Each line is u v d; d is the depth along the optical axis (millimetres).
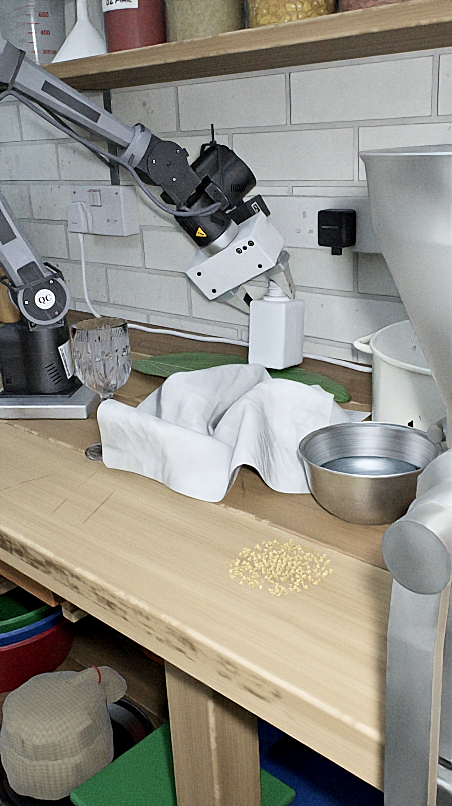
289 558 601
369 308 1072
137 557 619
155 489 737
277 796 926
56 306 932
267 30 803
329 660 487
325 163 1058
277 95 1083
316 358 1124
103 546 638
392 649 331
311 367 1092
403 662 329
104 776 969
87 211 1380
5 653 1356
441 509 316
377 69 969
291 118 1077
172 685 696
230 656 498
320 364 1104
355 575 578
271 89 1087
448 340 316
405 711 336
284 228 1097
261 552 616
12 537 669
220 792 697
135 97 1278
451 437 353
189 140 1221
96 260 1469
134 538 648
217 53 857
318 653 494
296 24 778
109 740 1205
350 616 529
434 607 313
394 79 956
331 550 614
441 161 273
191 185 975
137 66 948
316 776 1198
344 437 710
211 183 993
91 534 659
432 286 304
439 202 281
